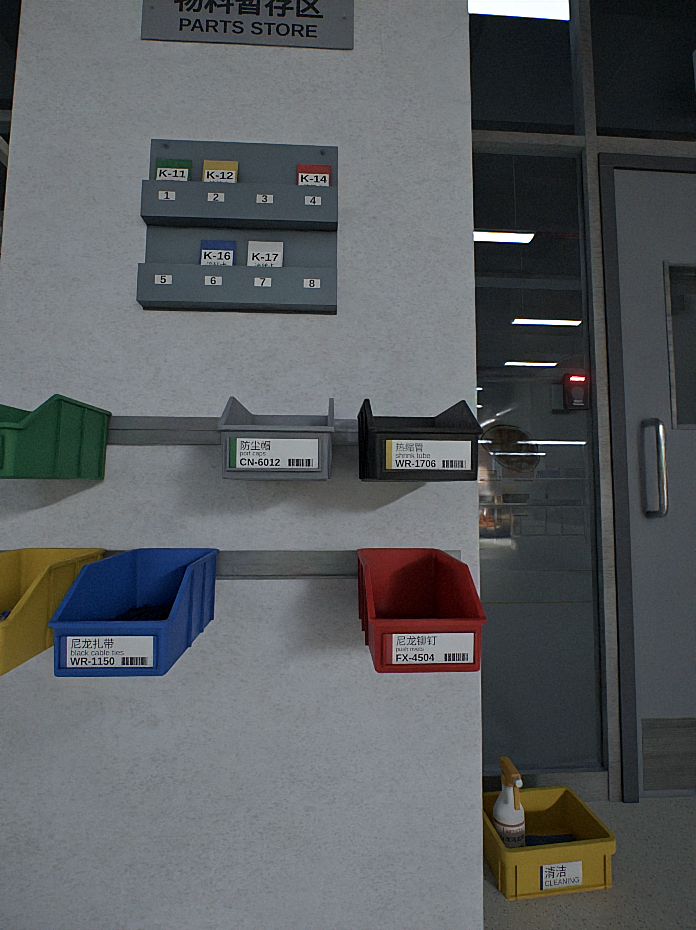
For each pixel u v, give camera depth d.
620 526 1.341
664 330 1.406
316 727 0.735
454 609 0.628
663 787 1.299
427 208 0.812
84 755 0.713
